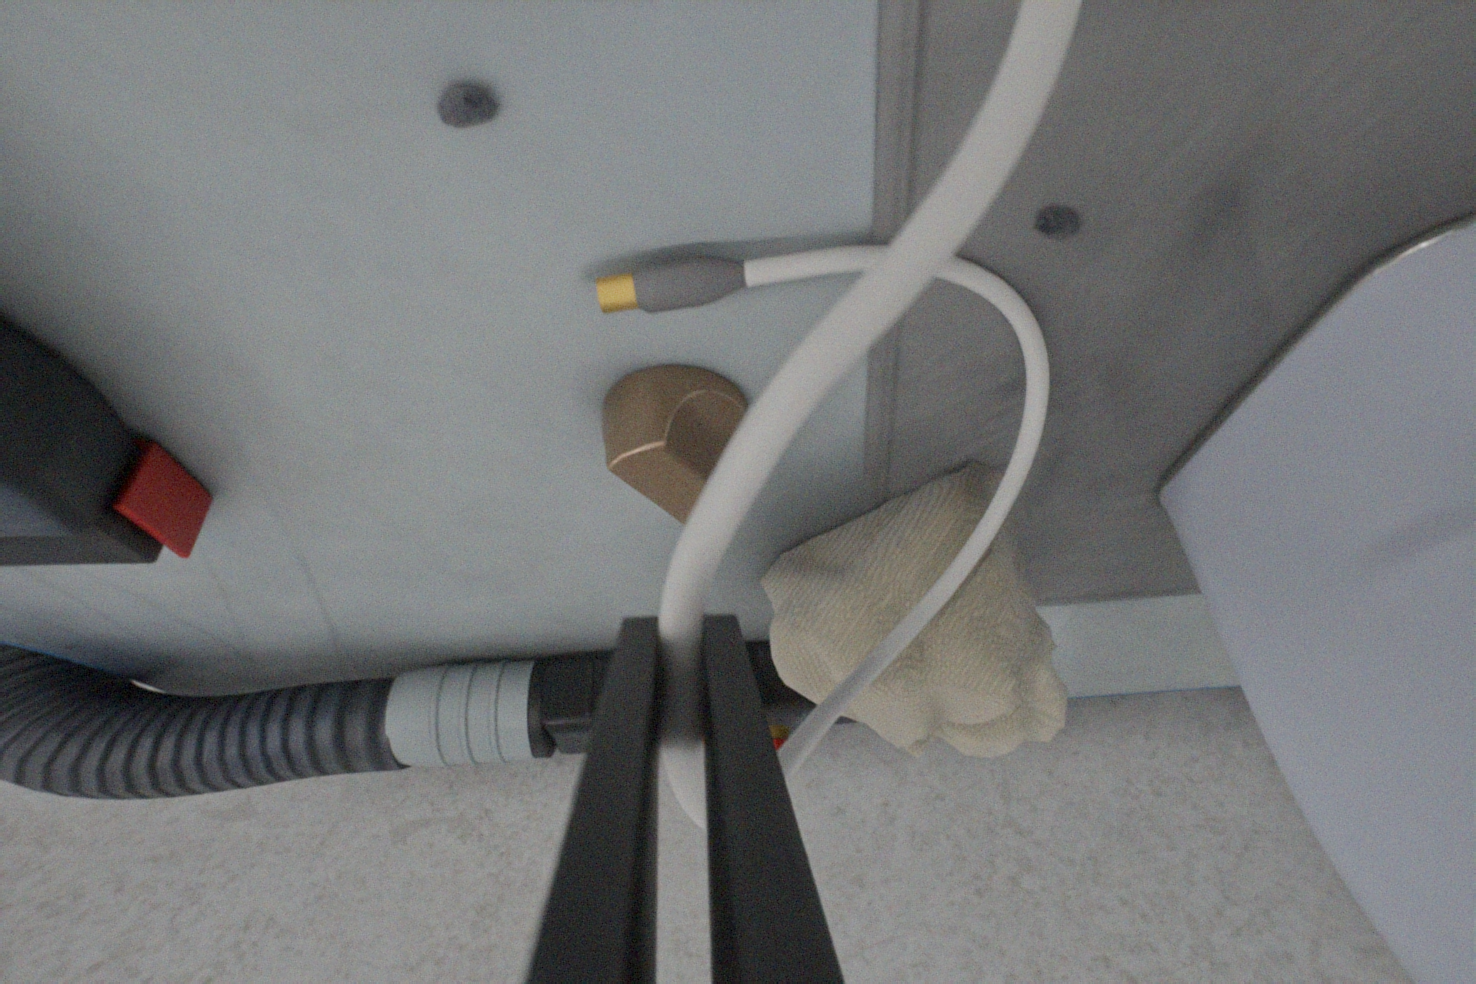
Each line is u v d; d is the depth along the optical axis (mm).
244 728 317
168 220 154
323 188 148
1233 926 387
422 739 318
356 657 340
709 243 162
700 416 191
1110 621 338
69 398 181
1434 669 160
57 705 327
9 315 175
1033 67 69
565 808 454
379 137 140
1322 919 388
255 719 319
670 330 182
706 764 84
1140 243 165
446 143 142
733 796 51
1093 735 443
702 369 193
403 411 204
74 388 182
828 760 452
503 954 415
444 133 140
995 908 400
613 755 57
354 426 208
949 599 211
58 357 185
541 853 442
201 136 140
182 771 315
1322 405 182
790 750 150
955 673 208
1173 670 394
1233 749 430
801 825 434
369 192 149
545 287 170
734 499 79
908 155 146
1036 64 69
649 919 62
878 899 409
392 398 199
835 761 451
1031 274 171
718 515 80
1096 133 144
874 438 219
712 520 80
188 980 432
